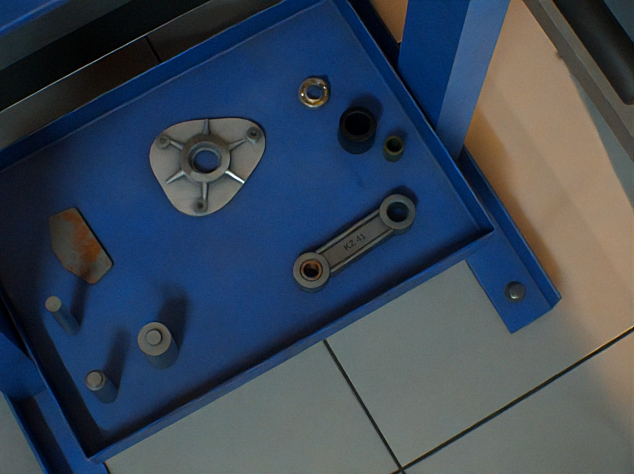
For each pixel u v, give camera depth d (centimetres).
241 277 133.6
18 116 154.4
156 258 134.2
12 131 153.8
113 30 152.2
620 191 151.7
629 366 145.5
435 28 118.0
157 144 136.8
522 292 146.7
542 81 155.9
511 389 144.7
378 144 138.0
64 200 136.1
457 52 116.3
